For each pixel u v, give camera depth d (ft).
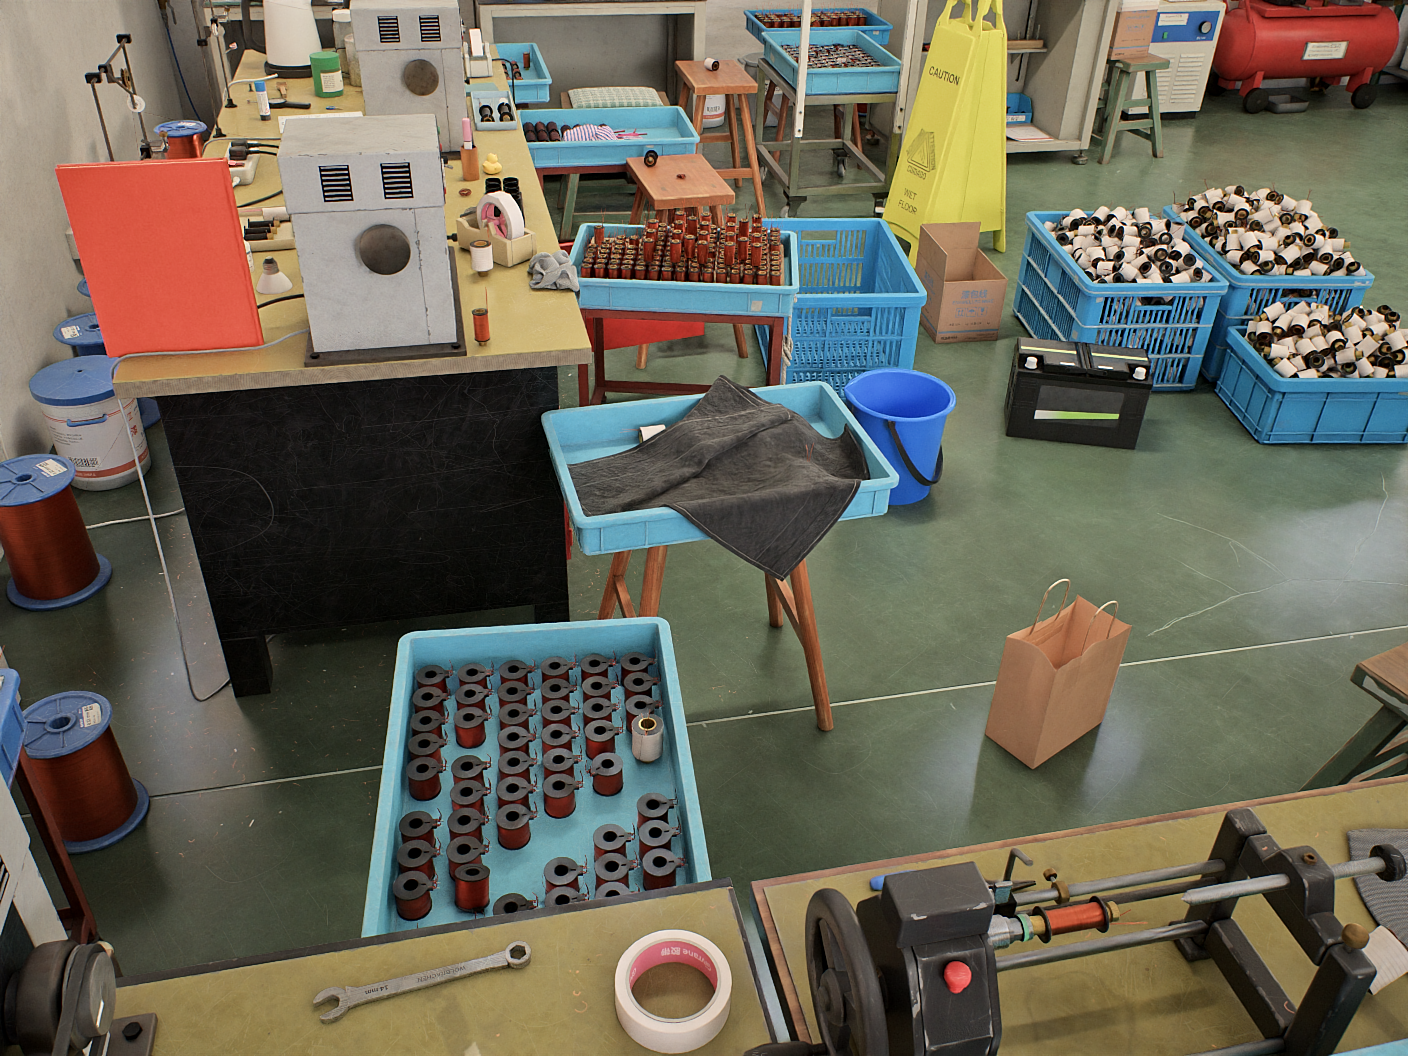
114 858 6.748
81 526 8.590
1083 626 7.710
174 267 6.185
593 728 5.069
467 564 7.655
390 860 4.472
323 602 7.578
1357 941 2.923
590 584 8.959
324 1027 3.297
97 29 13.274
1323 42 19.879
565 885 4.407
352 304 6.299
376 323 6.386
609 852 4.546
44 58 11.314
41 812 5.561
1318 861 3.092
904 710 7.907
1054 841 3.948
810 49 15.689
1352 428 10.886
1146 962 3.572
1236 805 4.108
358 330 6.386
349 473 7.107
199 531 7.106
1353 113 20.432
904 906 2.768
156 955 6.237
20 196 10.270
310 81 11.058
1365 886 3.809
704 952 3.411
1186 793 7.356
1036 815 7.178
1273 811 4.081
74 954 2.641
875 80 14.475
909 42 14.168
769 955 3.613
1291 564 9.396
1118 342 11.490
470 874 4.441
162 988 3.384
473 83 10.985
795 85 14.570
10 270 9.851
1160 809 7.243
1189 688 8.158
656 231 9.397
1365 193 16.936
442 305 6.408
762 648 8.395
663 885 4.477
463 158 8.786
